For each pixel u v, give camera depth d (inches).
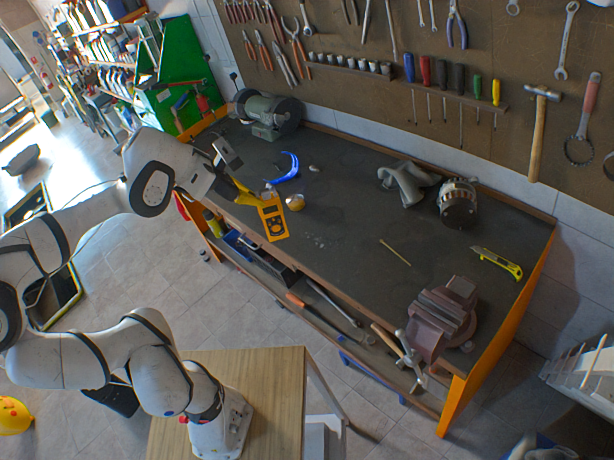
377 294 42.22
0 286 19.02
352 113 57.44
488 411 57.31
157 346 26.20
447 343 35.29
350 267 45.79
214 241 89.90
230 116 71.84
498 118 38.05
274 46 58.22
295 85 63.13
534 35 27.84
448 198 44.18
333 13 45.16
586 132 29.26
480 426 55.90
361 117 56.53
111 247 117.09
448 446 55.28
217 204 60.87
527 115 34.61
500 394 58.69
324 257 47.86
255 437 33.80
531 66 30.35
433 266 42.76
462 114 41.84
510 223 43.74
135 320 27.64
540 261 40.31
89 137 198.61
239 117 70.84
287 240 51.47
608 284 39.37
